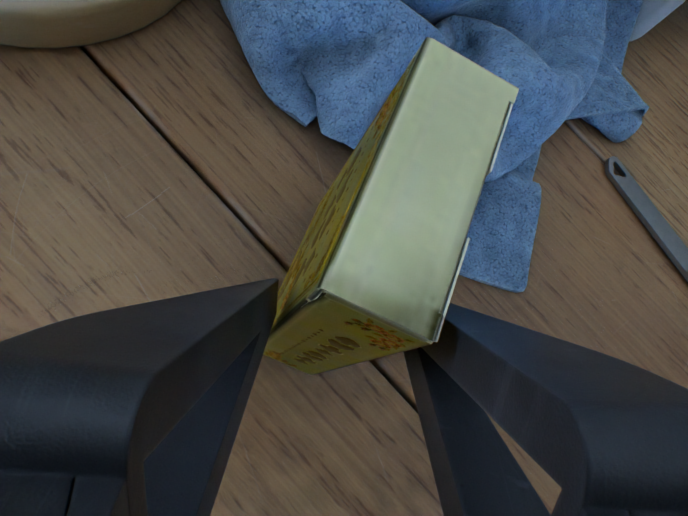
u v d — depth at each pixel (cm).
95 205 16.8
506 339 8.2
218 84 19.3
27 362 5.3
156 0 18.1
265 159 19.0
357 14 17.5
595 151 24.3
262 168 18.9
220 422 9.2
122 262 16.6
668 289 23.0
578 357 7.4
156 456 8.6
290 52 18.3
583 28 22.7
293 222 18.7
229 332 8.4
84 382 5.2
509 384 6.9
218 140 18.7
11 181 16.3
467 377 8.4
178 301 8.8
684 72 27.7
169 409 6.0
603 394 5.9
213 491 8.8
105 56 18.3
